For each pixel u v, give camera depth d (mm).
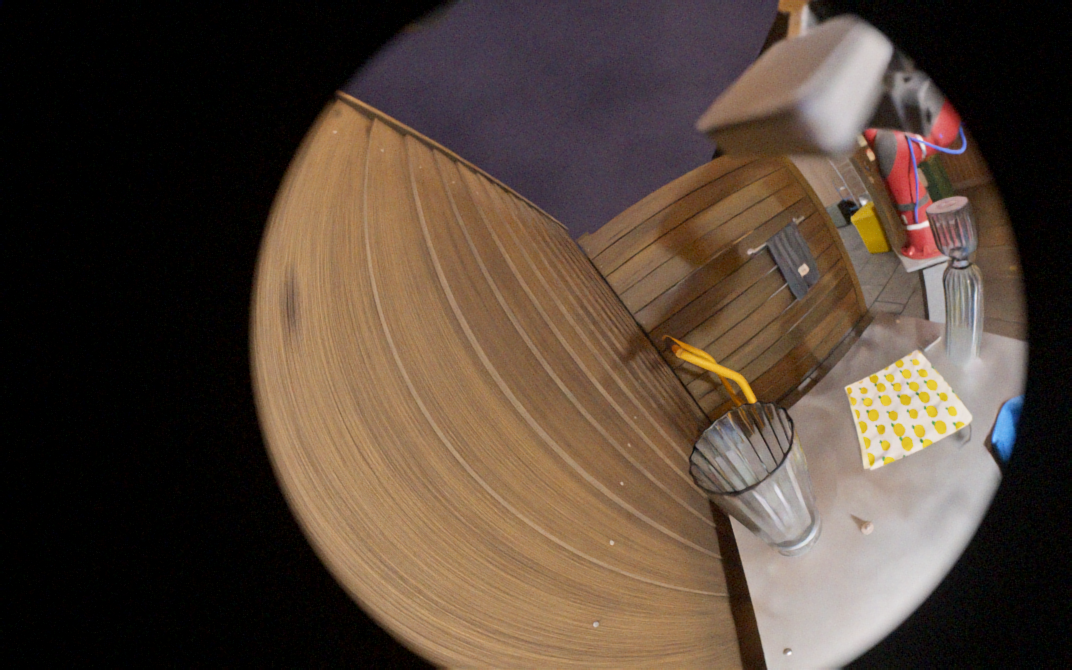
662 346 1410
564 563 105
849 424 214
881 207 982
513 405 204
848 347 1201
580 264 989
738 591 187
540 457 186
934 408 81
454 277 201
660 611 98
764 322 1335
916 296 712
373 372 69
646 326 1392
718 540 322
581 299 679
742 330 1357
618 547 157
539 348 305
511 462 148
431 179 202
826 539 104
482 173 435
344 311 52
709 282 1313
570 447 228
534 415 212
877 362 236
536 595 60
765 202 1162
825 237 1157
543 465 180
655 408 629
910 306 748
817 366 1375
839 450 197
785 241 1128
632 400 519
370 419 53
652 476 331
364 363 63
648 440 428
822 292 1251
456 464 103
